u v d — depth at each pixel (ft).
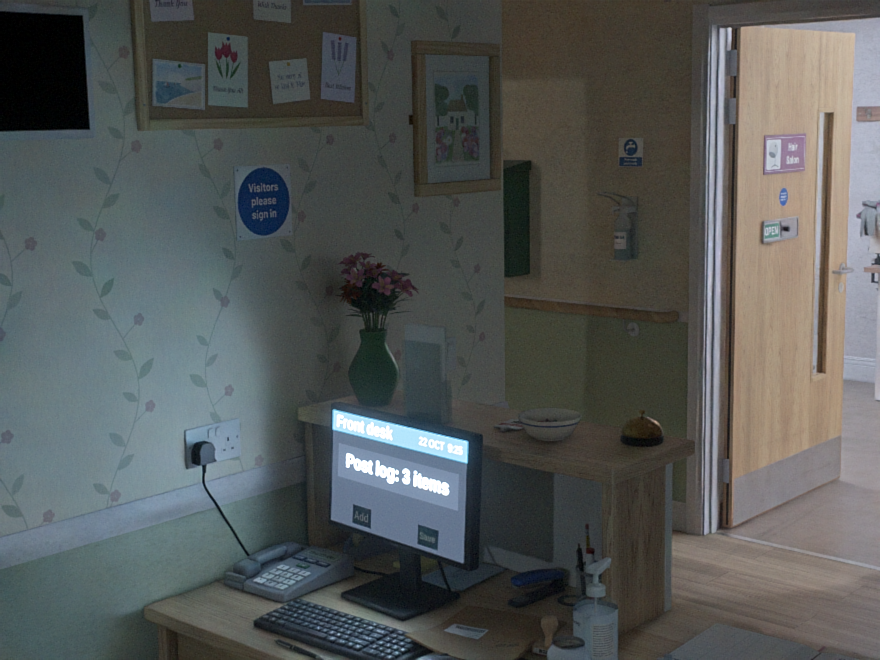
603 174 18.436
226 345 9.507
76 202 8.490
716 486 18.153
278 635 8.544
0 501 8.292
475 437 8.437
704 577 16.493
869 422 24.399
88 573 8.823
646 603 8.646
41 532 8.490
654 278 18.105
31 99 8.088
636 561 8.509
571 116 18.666
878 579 16.346
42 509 8.518
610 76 18.153
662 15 17.498
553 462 8.420
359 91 10.209
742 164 17.604
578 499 9.183
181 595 9.286
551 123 18.910
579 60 18.455
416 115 10.673
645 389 18.439
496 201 11.597
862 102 27.274
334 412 9.419
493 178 11.447
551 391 19.540
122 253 8.783
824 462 20.263
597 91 18.324
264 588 9.193
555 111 18.837
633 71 17.901
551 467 8.436
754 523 18.596
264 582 9.277
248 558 9.531
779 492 19.259
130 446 8.974
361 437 9.219
